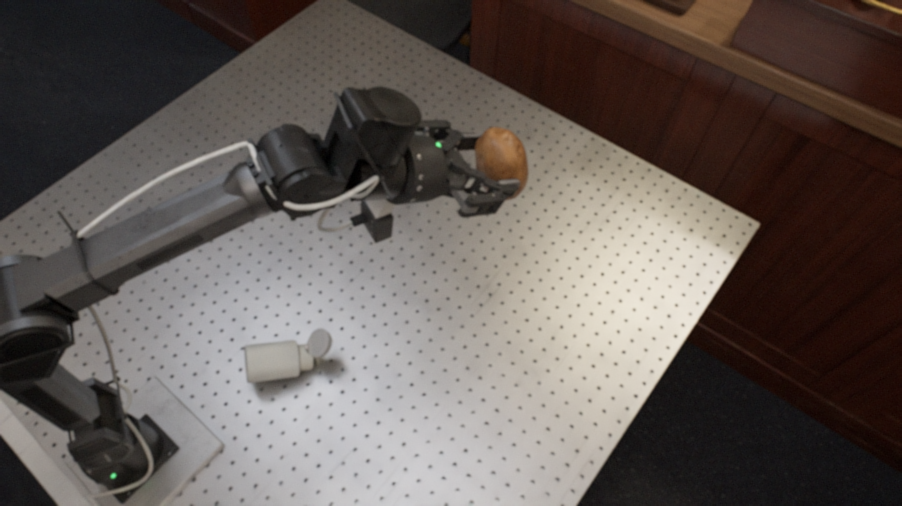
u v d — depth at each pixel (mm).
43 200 1139
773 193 1214
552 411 910
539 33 1316
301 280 1037
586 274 1033
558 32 1281
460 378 940
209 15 2377
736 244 1060
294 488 858
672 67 1155
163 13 2562
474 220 1097
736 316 1548
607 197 1119
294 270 1048
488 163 729
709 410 1628
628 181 1138
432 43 1763
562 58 1323
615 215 1097
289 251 1073
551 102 1440
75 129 2216
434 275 1038
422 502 846
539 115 1231
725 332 1613
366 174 599
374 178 587
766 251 1332
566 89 1380
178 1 2454
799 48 963
